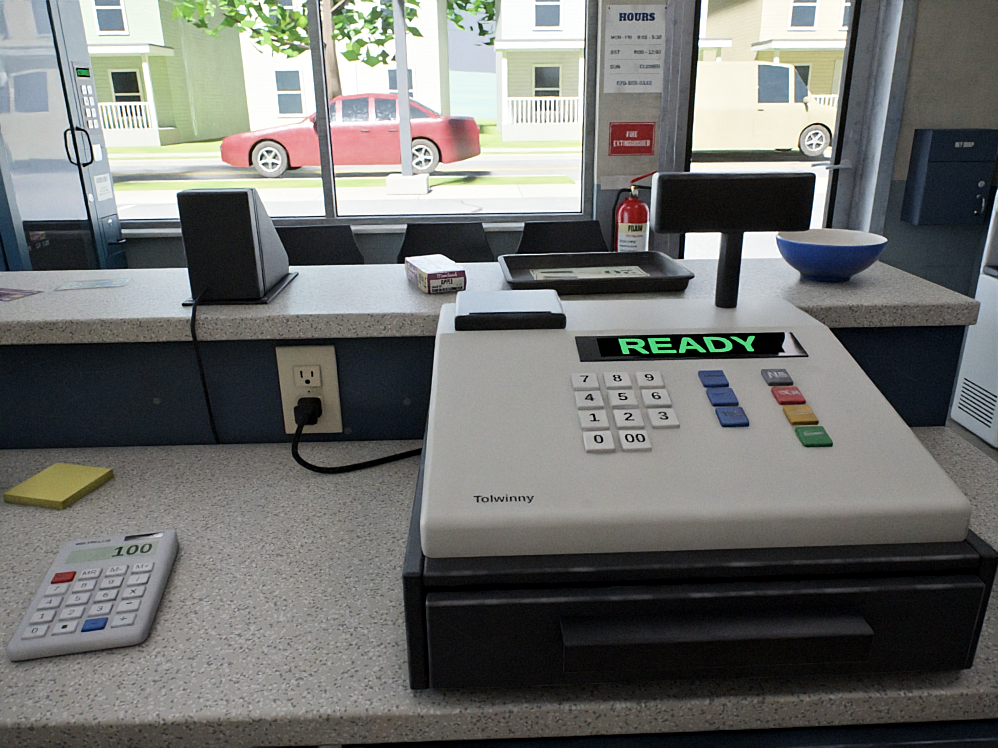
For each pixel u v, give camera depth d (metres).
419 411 0.929
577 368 0.665
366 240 3.350
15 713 0.520
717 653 0.478
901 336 0.918
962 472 0.840
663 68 3.142
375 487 0.823
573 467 0.550
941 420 0.960
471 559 0.510
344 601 0.635
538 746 0.532
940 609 0.505
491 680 0.511
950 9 3.112
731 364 0.670
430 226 3.274
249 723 0.517
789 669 0.517
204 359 0.896
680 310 0.787
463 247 3.288
